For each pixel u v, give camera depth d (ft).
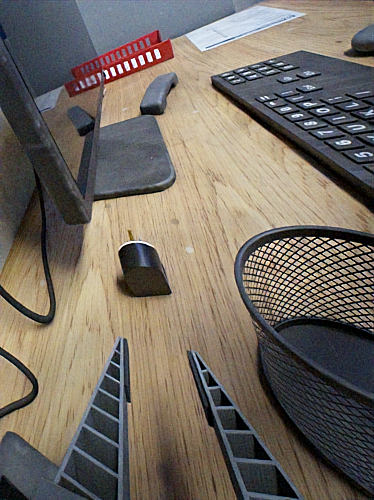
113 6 3.307
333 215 0.703
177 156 1.231
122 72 2.908
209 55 2.124
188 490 0.451
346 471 0.384
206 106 1.484
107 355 0.681
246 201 0.862
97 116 1.264
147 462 0.499
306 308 0.574
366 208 0.680
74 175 0.710
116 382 0.383
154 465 0.492
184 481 0.461
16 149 1.619
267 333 0.368
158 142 1.340
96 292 0.845
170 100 1.770
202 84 1.742
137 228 0.985
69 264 0.996
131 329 0.705
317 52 1.405
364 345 0.487
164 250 0.855
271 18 2.150
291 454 0.433
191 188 1.024
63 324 0.808
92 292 0.852
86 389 0.641
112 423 0.328
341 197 0.732
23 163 1.641
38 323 0.851
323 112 0.953
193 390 0.551
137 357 0.646
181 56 2.444
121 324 0.728
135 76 2.606
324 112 0.950
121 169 1.295
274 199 0.822
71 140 0.784
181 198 1.005
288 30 1.808
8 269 1.135
